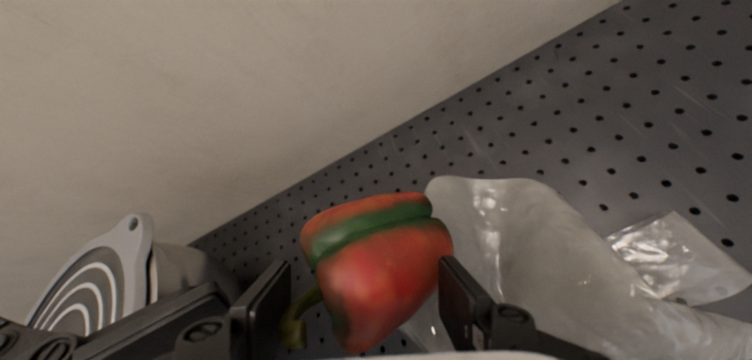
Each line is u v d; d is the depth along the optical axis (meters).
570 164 0.236
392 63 0.376
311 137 0.452
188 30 0.252
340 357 0.263
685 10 0.242
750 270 0.168
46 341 0.080
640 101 0.230
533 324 0.072
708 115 0.206
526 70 0.291
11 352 0.080
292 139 0.439
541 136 0.257
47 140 0.294
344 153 0.531
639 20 0.257
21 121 0.268
